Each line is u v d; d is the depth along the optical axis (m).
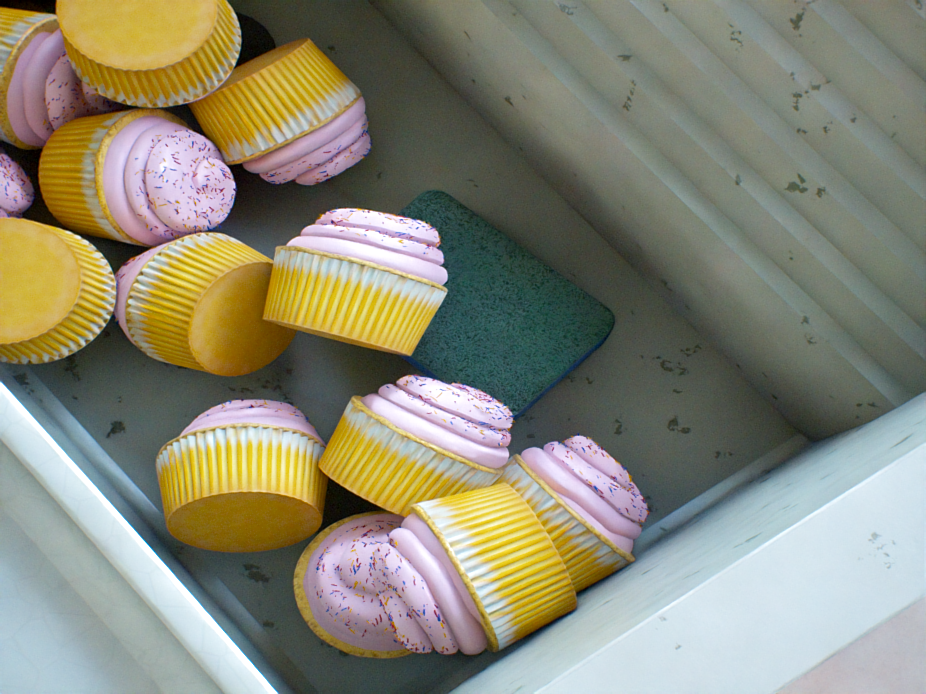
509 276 0.573
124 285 0.557
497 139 0.619
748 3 0.479
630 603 0.393
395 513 0.554
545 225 0.611
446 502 0.492
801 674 0.329
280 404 0.561
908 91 0.457
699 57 0.492
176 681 0.239
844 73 0.468
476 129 0.620
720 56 0.491
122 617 0.241
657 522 0.584
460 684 0.488
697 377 0.596
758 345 0.546
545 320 0.569
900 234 0.479
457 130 0.620
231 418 0.545
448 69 0.608
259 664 0.549
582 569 0.534
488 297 0.571
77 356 0.600
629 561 0.542
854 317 0.497
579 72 0.524
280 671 0.569
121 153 0.552
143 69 0.528
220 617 0.557
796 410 0.571
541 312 0.570
